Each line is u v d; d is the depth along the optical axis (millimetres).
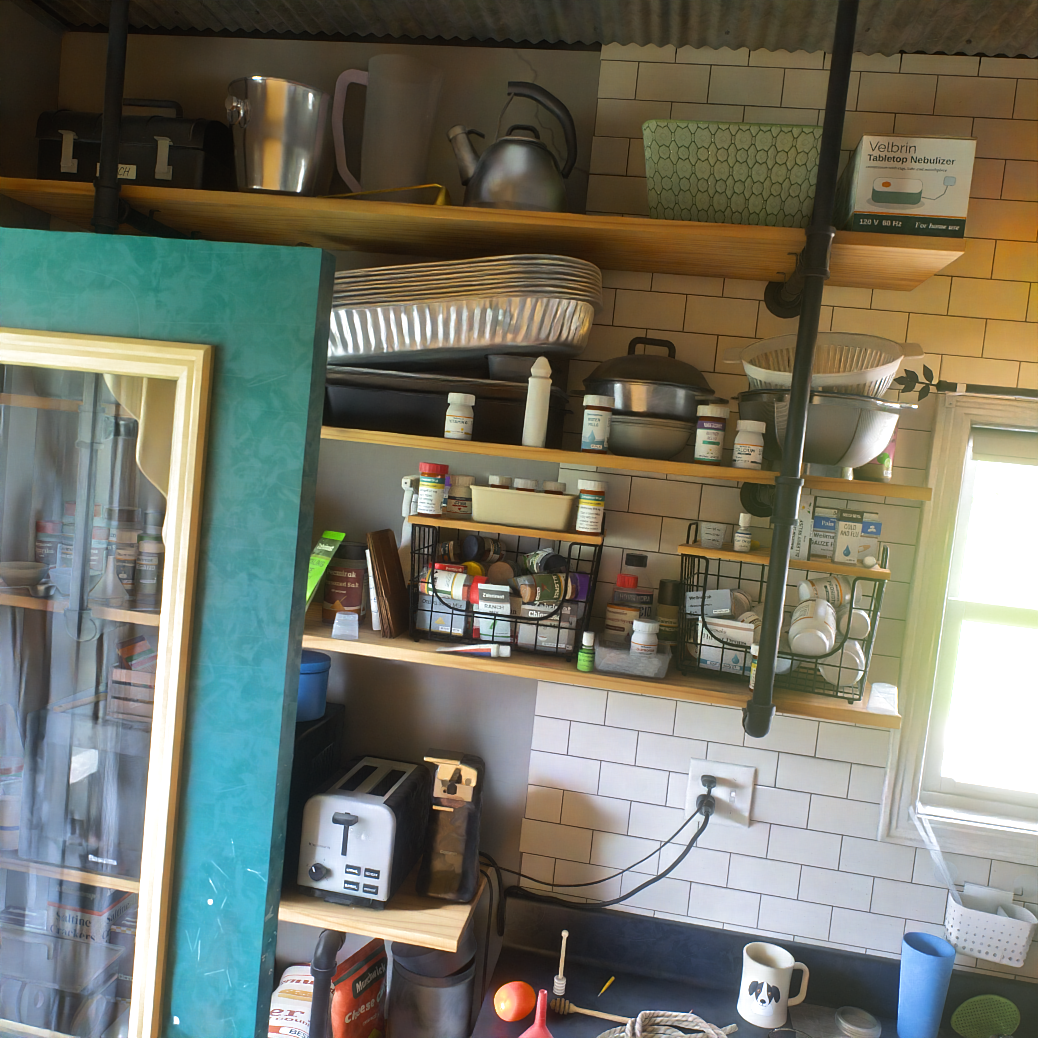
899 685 1614
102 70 1798
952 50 1530
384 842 1492
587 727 1721
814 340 1303
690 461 1665
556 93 1667
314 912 1487
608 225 1374
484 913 1773
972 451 1601
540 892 1752
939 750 1691
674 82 1633
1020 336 1569
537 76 1671
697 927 1695
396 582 1598
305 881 1520
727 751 1683
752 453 1367
